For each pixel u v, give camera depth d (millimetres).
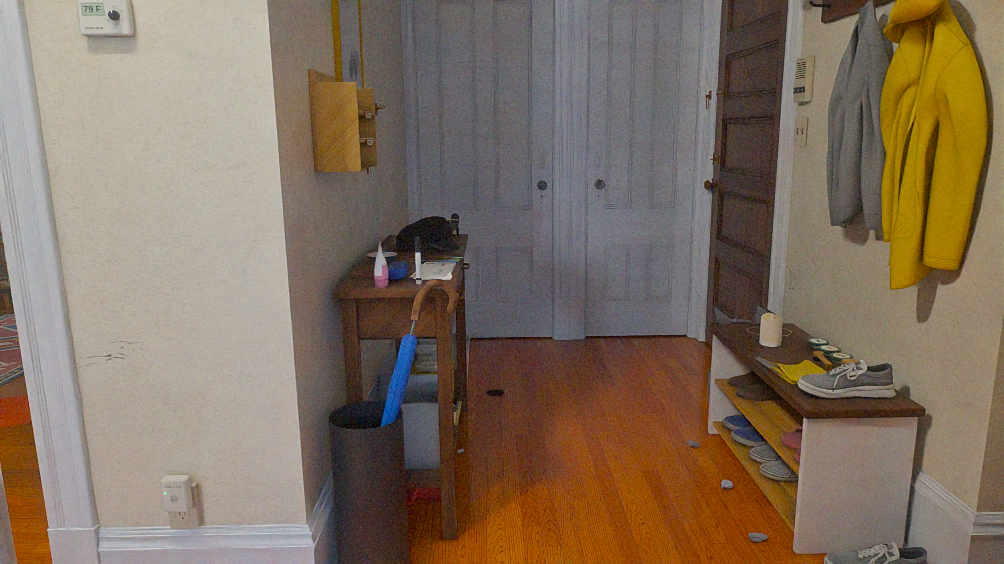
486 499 2408
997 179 1724
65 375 1690
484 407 3212
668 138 4037
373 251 2632
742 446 2660
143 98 1581
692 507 2342
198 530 1793
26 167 1592
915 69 1905
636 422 3027
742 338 2648
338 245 2217
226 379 1719
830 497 2041
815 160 2693
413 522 2272
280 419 1742
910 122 1918
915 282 1933
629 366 3745
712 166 3956
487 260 4159
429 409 2183
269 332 1696
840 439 2004
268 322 1691
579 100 3957
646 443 2823
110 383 1718
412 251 2622
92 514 1770
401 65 3841
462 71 3948
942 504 1928
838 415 1973
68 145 1600
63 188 1620
